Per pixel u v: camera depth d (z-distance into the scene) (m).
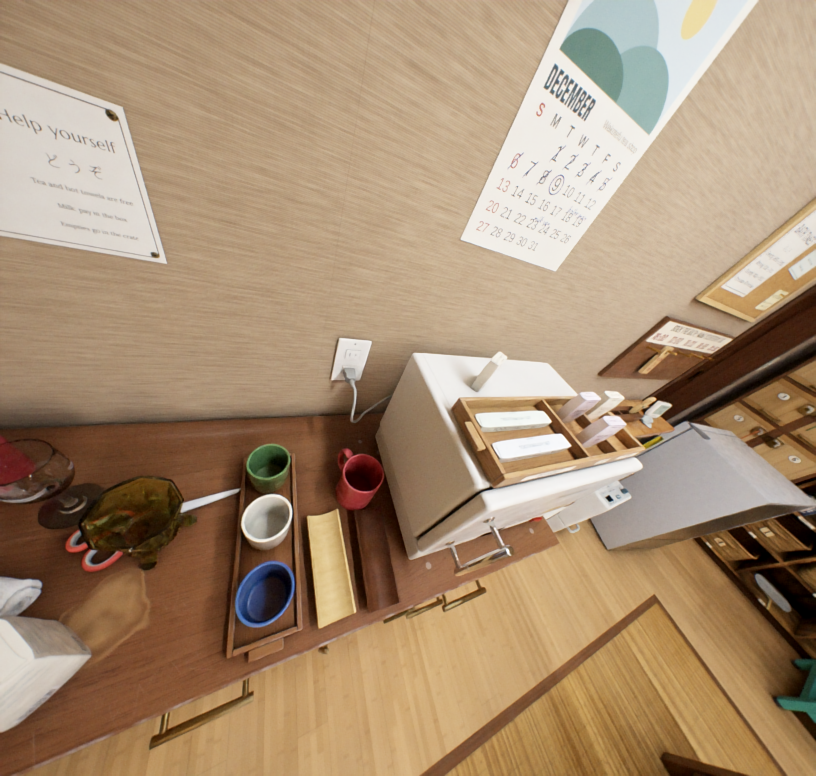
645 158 0.428
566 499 0.491
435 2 0.251
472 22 0.267
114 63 0.226
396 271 0.447
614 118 0.370
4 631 0.245
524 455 0.355
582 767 0.977
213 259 0.355
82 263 0.318
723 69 0.366
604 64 0.322
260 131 0.280
